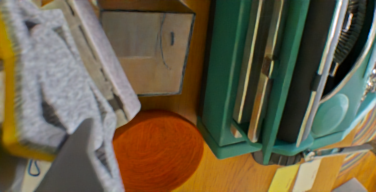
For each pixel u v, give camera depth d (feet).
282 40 1.002
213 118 1.225
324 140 1.338
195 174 1.630
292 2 0.834
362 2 1.111
